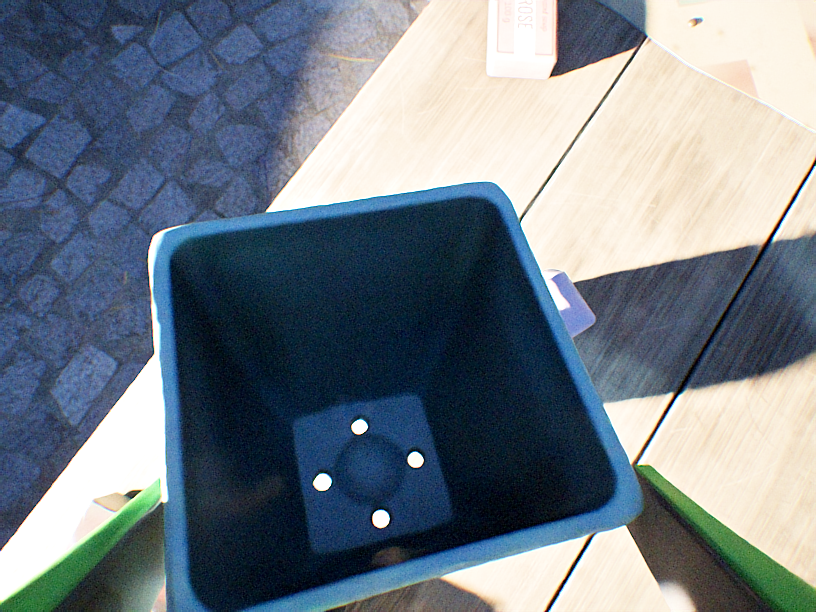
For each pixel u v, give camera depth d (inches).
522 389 5.82
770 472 16.23
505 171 17.75
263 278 5.93
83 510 15.77
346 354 7.43
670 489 4.18
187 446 4.37
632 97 18.26
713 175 17.82
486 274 6.26
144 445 16.10
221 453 5.39
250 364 7.03
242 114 51.24
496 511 6.68
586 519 4.18
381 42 52.61
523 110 18.13
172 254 5.11
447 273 6.73
